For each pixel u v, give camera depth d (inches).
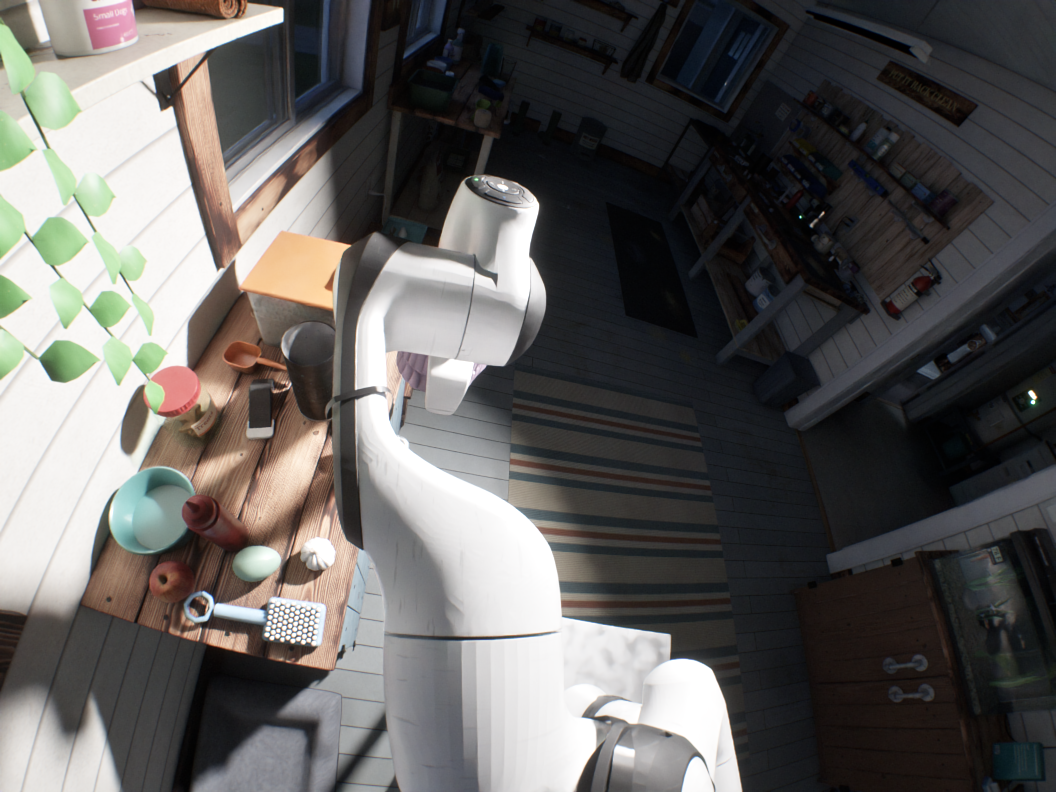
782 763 50.03
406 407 62.83
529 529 9.07
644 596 61.84
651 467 77.38
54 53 8.71
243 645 20.28
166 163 19.56
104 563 19.32
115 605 18.37
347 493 8.63
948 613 41.78
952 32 53.98
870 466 103.88
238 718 34.46
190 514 17.93
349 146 51.89
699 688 16.00
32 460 14.04
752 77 128.36
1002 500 46.76
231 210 27.76
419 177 92.22
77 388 16.79
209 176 23.51
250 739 34.05
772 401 99.25
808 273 76.73
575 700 24.99
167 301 23.72
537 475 68.84
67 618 16.33
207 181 23.48
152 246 20.71
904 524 94.78
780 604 68.25
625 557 64.96
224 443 26.79
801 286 79.35
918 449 121.76
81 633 17.42
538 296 13.52
